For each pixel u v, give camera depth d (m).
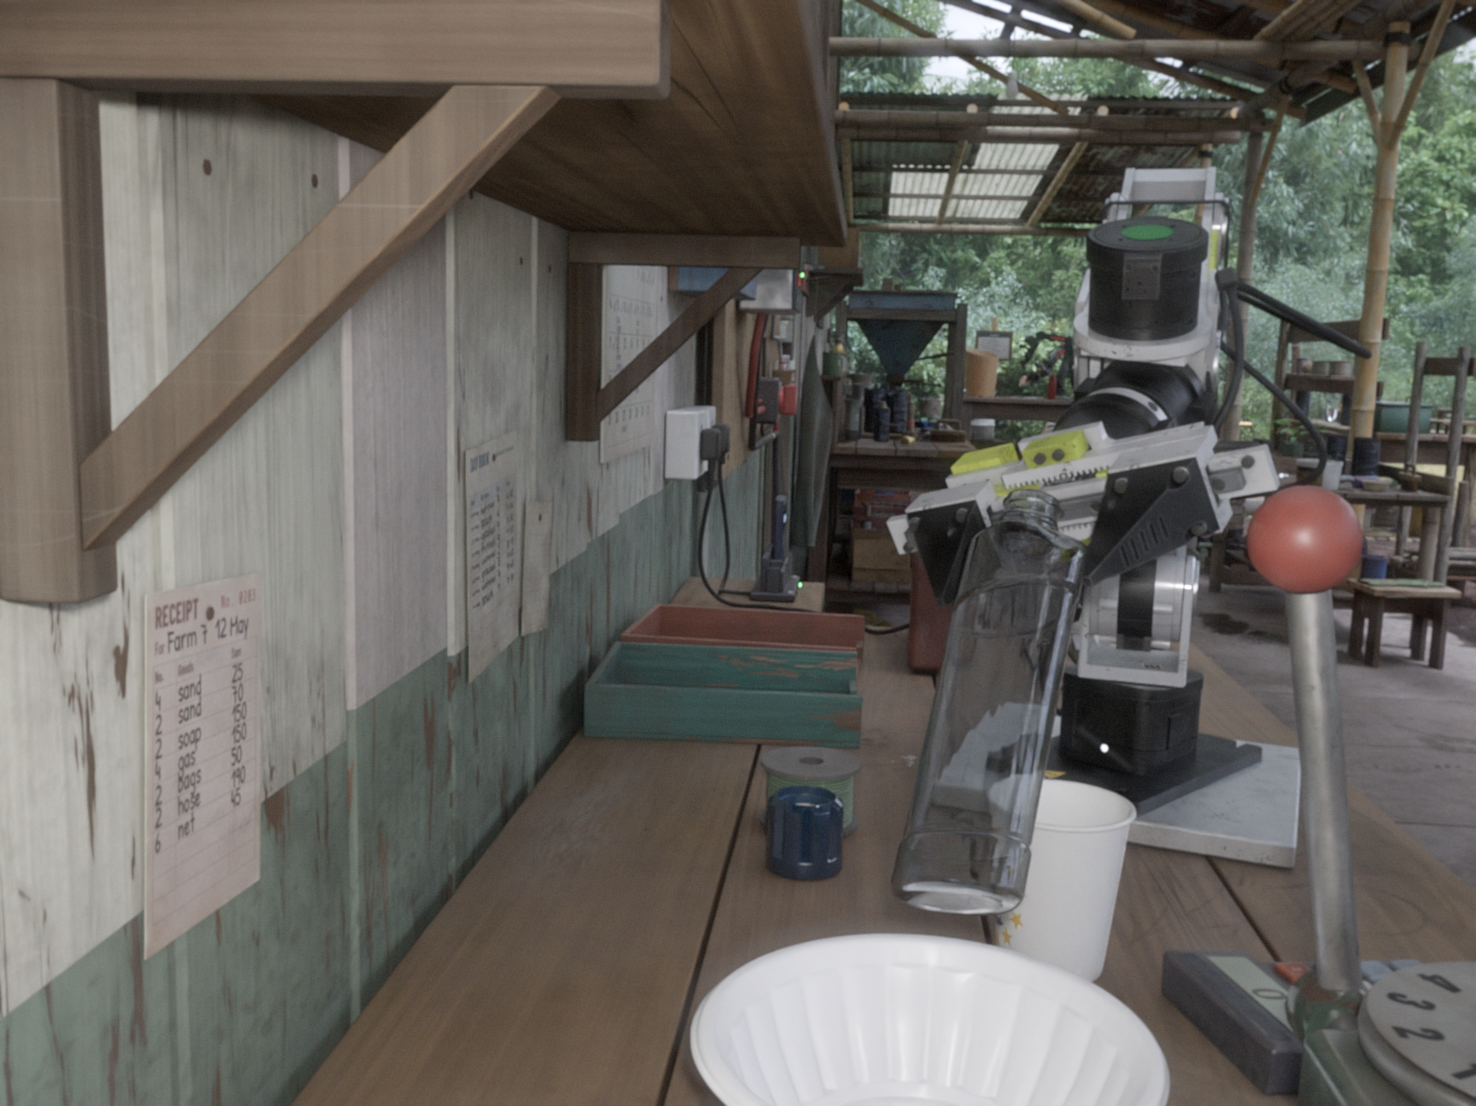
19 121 0.365
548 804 0.972
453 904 0.793
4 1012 0.401
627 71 0.349
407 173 0.360
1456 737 4.062
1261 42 6.423
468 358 0.840
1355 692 4.592
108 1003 0.458
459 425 0.827
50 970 0.423
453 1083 0.601
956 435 5.620
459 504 0.834
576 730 1.218
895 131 9.731
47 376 0.375
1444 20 5.792
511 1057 0.625
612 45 0.348
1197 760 1.029
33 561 0.383
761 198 0.818
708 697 1.133
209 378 0.373
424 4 0.351
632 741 1.134
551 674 1.108
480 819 0.909
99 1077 0.454
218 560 0.523
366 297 0.665
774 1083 0.550
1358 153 33.628
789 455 4.584
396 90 0.367
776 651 1.296
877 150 11.121
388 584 0.714
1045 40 6.513
